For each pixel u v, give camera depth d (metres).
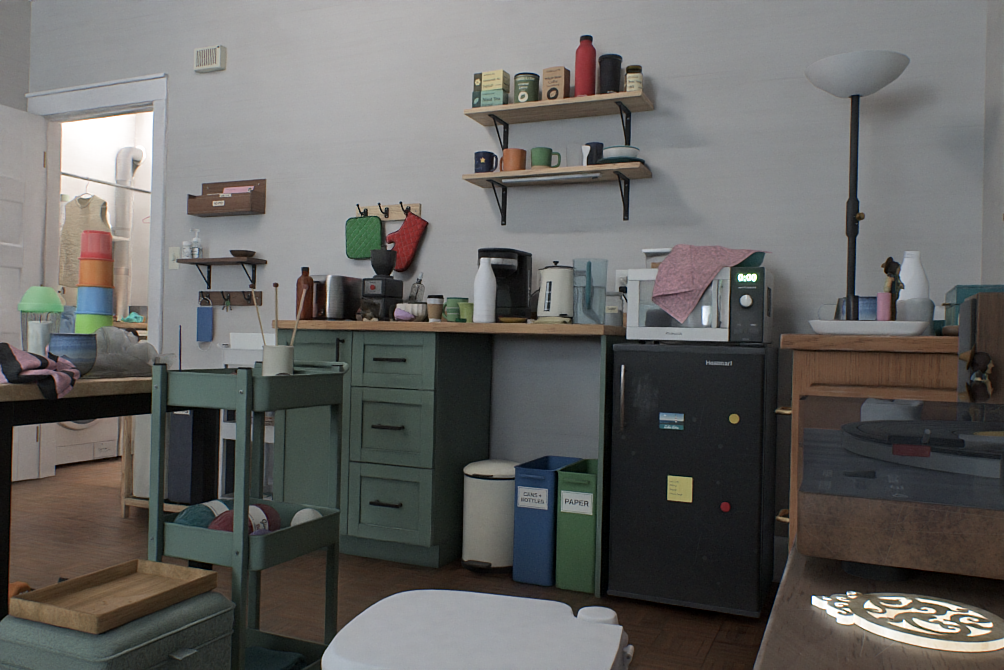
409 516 2.926
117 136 6.045
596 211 3.178
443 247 3.455
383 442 2.975
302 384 1.647
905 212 2.733
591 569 2.682
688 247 2.711
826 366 1.214
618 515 2.584
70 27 4.416
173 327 4.080
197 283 4.019
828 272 2.829
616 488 2.588
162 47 4.135
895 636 0.381
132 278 6.180
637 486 2.560
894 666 0.350
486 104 3.197
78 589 1.438
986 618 0.402
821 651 0.365
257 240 3.867
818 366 1.218
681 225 3.041
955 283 2.669
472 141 3.404
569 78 3.141
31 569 2.804
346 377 3.036
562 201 3.236
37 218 4.450
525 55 3.310
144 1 4.191
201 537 1.594
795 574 0.488
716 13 2.998
